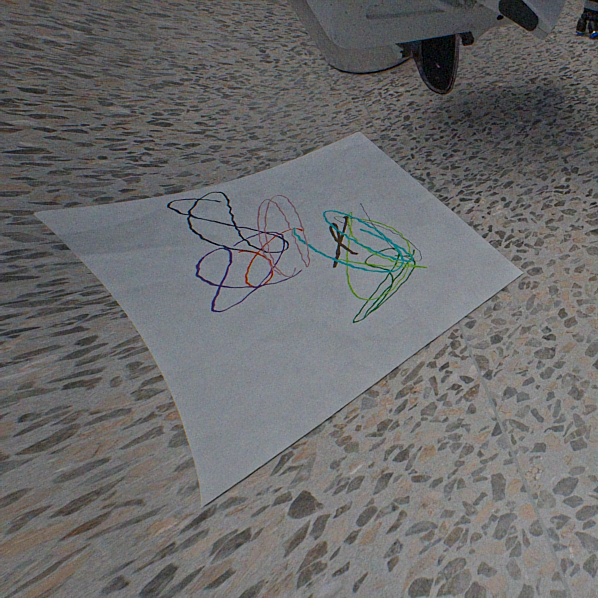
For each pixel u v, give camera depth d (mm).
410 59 551
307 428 242
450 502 212
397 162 406
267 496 224
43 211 369
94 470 247
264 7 641
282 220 361
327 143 435
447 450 229
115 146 426
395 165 402
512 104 460
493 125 436
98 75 494
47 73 485
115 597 215
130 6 589
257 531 216
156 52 536
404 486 219
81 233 355
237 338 286
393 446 232
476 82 498
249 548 213
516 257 315
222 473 234
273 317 295
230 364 274
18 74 479
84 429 261
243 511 222
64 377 281
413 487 218
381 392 253
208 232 355
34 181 391
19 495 246
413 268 315
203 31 580
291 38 592
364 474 224
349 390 255
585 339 266
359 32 328
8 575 228
